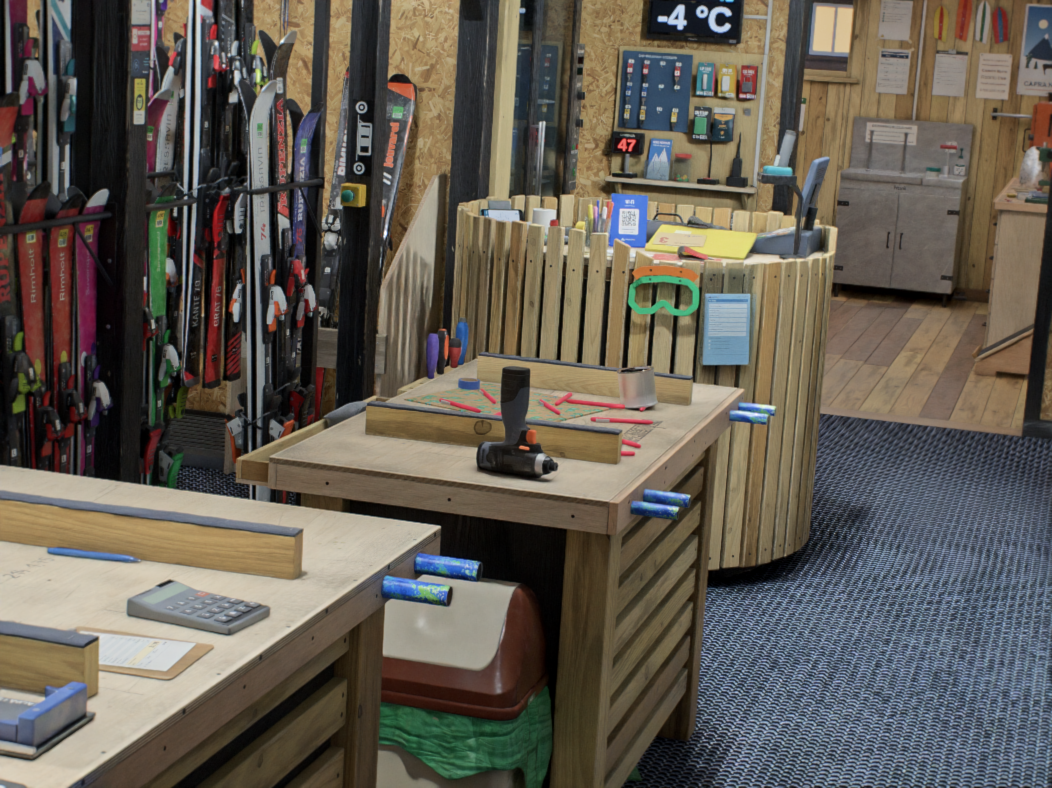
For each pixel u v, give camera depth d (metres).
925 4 13.022
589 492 3.638
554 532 3.735
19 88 4.535
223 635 2.407
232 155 5.789
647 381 4.433
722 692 5.098
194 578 2.637
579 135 9.098
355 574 2.702
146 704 2.156
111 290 4.640
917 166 13.192
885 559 6.496
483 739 3.530
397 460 3.801
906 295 13.370
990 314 10.600
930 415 9.078
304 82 7.427
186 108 5.492
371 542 2.869
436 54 7.255
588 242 6.195
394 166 7.191
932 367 10.440
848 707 5.036
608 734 3.896
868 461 8.001
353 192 6.100
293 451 3.823
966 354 10.953
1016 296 10.513
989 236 13.163
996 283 10.532
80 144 4.639
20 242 4.291
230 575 2.661
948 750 4.782
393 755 3.606
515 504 3.635
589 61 9.027
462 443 3.961
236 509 3.009
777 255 6.157
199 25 5.434
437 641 3.590
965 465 8.039
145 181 4.672
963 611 5.953
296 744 2.633
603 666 3.717
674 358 5.831
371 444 3.928
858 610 5.903
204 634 2.406
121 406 4.691
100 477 4.739
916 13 13.063
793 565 6.364
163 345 4.951
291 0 7.387
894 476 7.756
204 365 5.750
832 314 12.220
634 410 4.444
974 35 12.977
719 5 8.758
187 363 5.622
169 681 2.233
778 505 6.084
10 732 1.989
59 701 2.031
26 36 4.552
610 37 8.979
